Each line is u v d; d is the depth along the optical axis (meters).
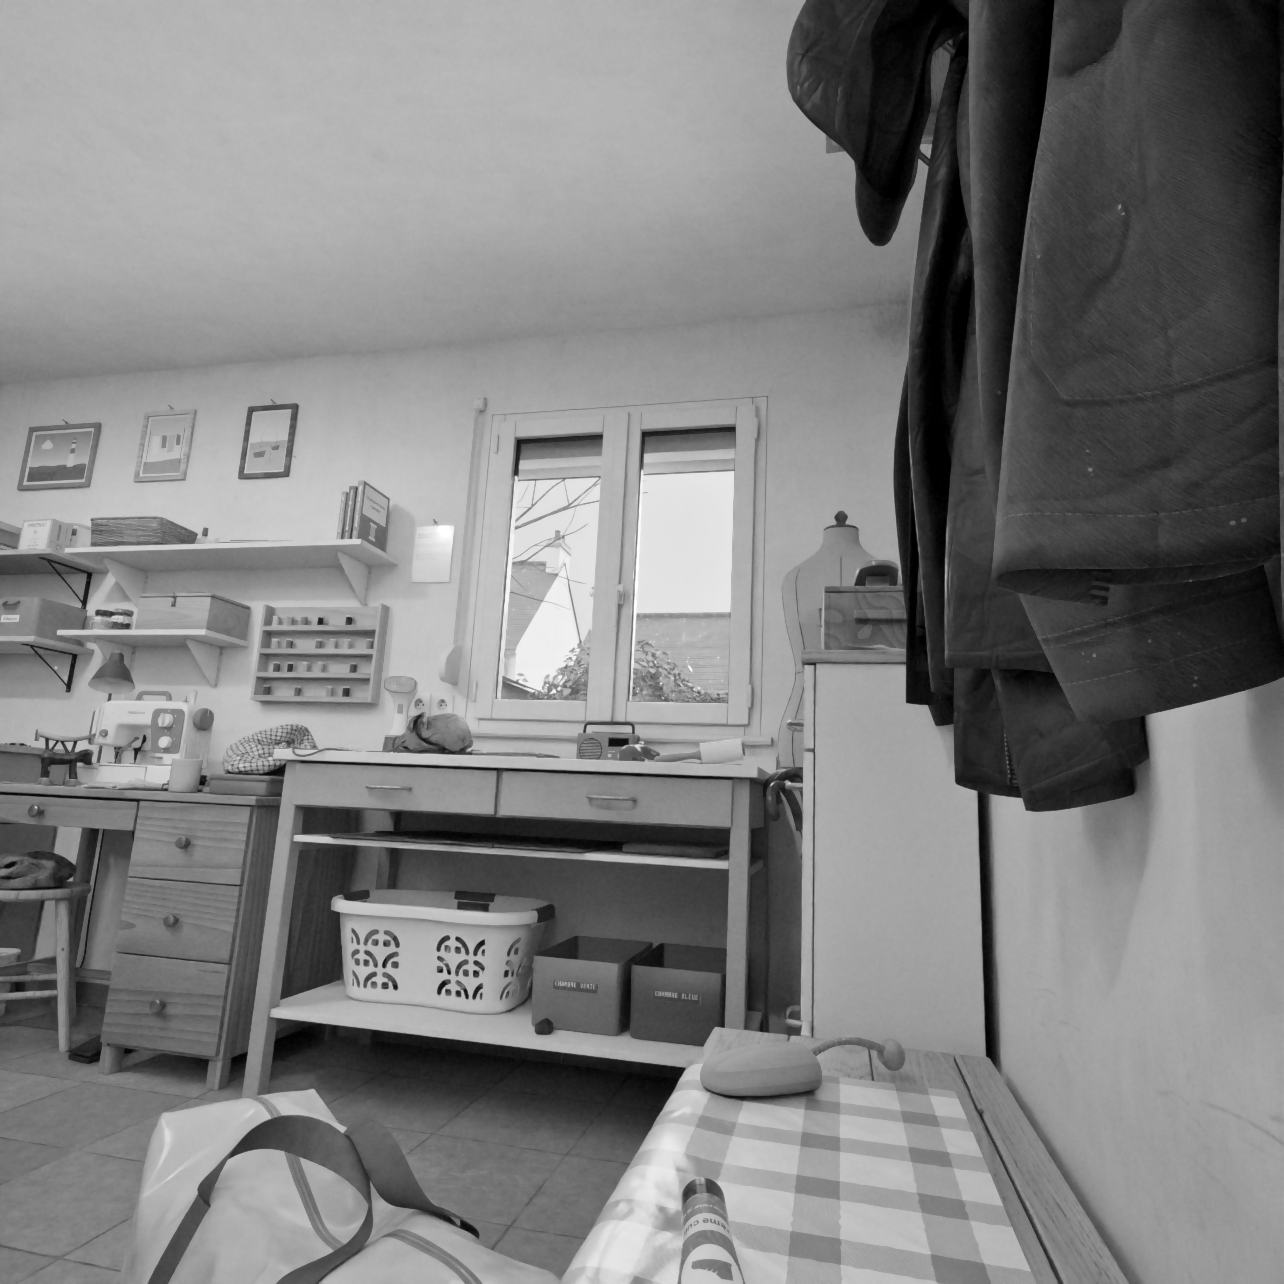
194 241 2.564
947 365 0.770
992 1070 1.032
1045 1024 0.879
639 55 1.854
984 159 0.403
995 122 0.398
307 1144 0.941
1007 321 0.418
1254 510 0.299
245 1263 0.855
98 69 1.963
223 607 2.898
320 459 3.105
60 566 3.166
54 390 3.488
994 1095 0.938
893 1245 0.598
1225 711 0.472
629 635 2.667
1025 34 0.392
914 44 0.864
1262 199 0.280
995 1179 0.719
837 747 1.243
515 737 2.691
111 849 2.971
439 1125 1.957
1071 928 0.782
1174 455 0.316
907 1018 1.148
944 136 0.793
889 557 2.542
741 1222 0.620
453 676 2.752
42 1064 2.251
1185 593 0.398
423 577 2.897
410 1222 0.867
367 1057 2.431
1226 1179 0.472
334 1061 2.382
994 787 0.747
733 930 1.864
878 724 1.236
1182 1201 0.532
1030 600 0.435
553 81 1.931
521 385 2.969
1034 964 0.928
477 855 2.653
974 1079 0.992
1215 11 0.277
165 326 3.050
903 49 0.875
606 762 1.979
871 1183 0.696
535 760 2.021
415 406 3.056
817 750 1.249
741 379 2.776
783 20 1.757
